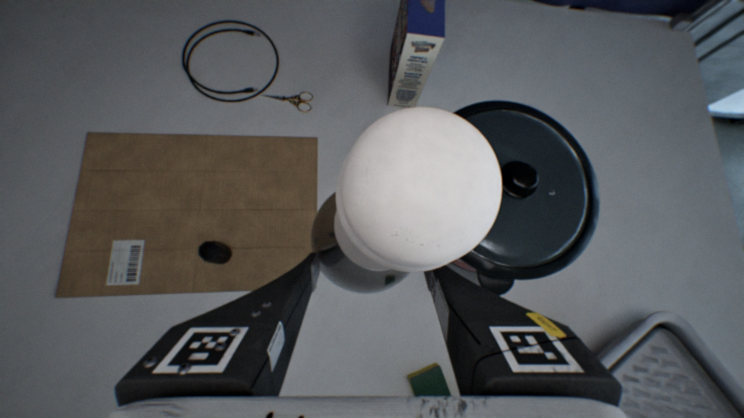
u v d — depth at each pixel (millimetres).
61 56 627
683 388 565
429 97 697
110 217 563
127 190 577
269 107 650
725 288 667
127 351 522
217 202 590
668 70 789
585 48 777
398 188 53
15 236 544
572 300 625
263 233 586
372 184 55
